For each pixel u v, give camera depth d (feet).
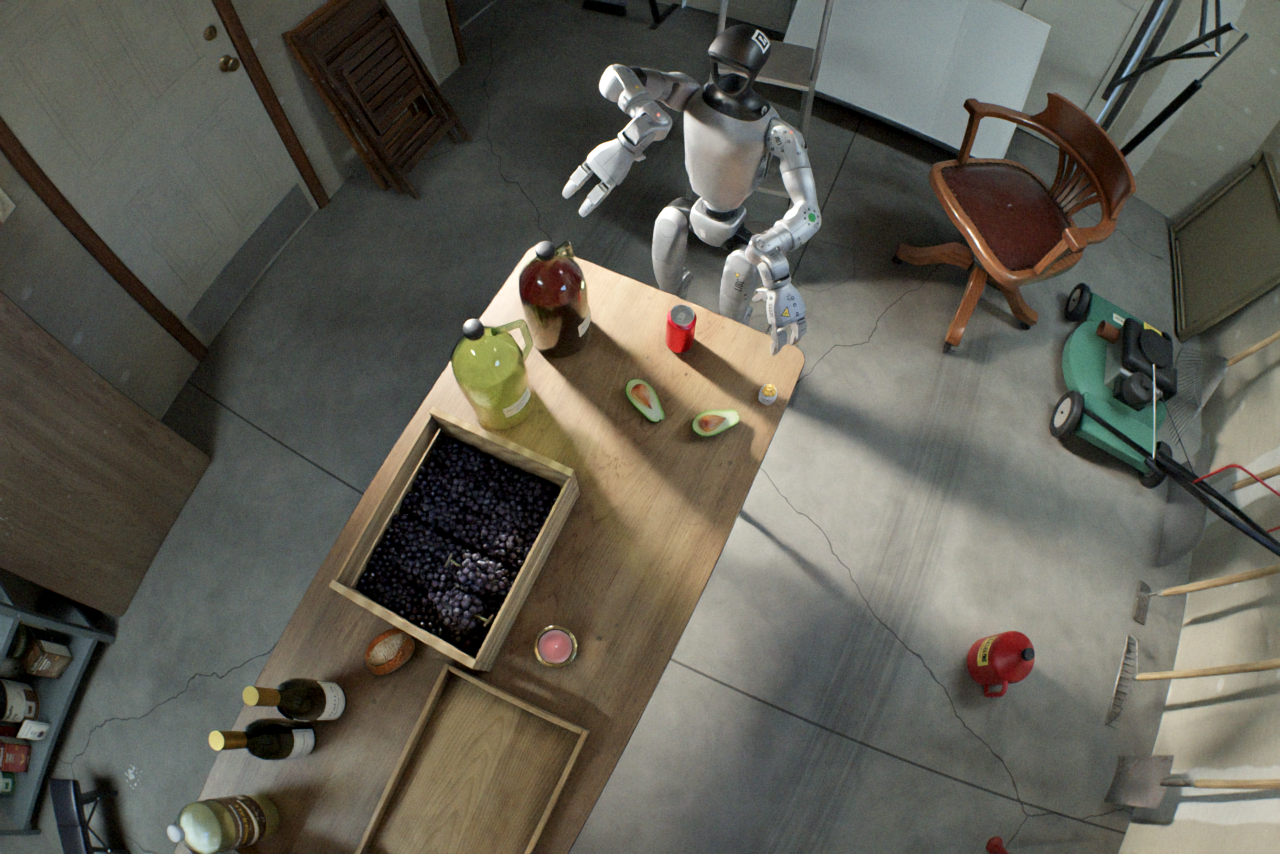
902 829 5.491
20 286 4.699
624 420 4.722
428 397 4.824
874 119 9.505
